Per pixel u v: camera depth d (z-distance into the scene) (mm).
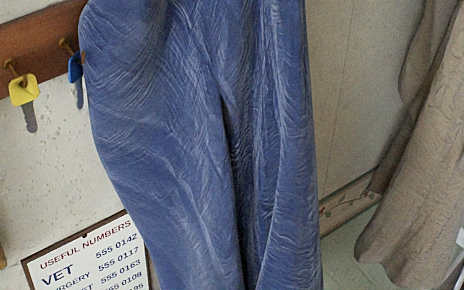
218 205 570
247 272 648
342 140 870
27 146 542
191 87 531
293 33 474
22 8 467
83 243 649
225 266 599
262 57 509
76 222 633
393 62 845
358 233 1075
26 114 476
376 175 926
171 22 505
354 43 764
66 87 536
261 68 516
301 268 575
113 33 464
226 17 476
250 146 570
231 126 542
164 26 505
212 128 532
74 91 543
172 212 641
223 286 614
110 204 650
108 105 522
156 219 655
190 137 566
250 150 573
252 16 489
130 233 688
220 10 475
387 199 826
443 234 856
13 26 458
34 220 594
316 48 723
